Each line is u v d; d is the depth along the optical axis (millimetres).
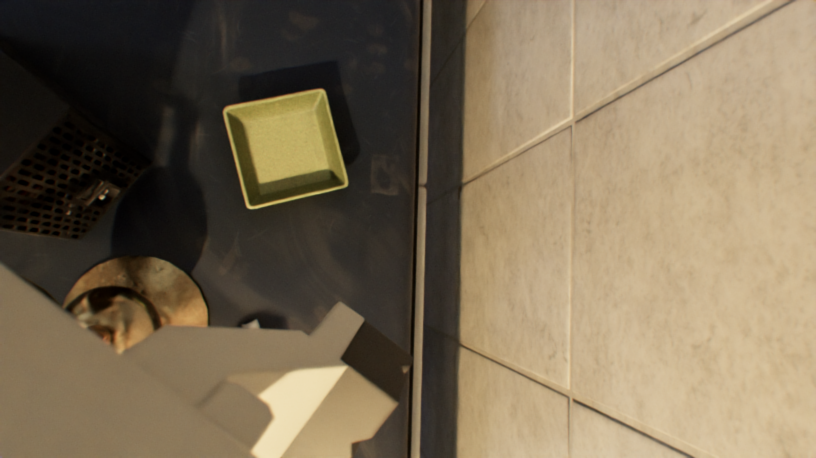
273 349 57
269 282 438
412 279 518
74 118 293
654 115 292
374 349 73
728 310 236
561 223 397
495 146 548
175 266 425
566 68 398
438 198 795
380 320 453
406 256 462
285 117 442
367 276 452
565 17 402
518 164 485
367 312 451
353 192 454
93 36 426
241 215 437
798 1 207
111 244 421
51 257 414
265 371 53
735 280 232
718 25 248
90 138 346
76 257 417
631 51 316
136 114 429
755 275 222
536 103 449
